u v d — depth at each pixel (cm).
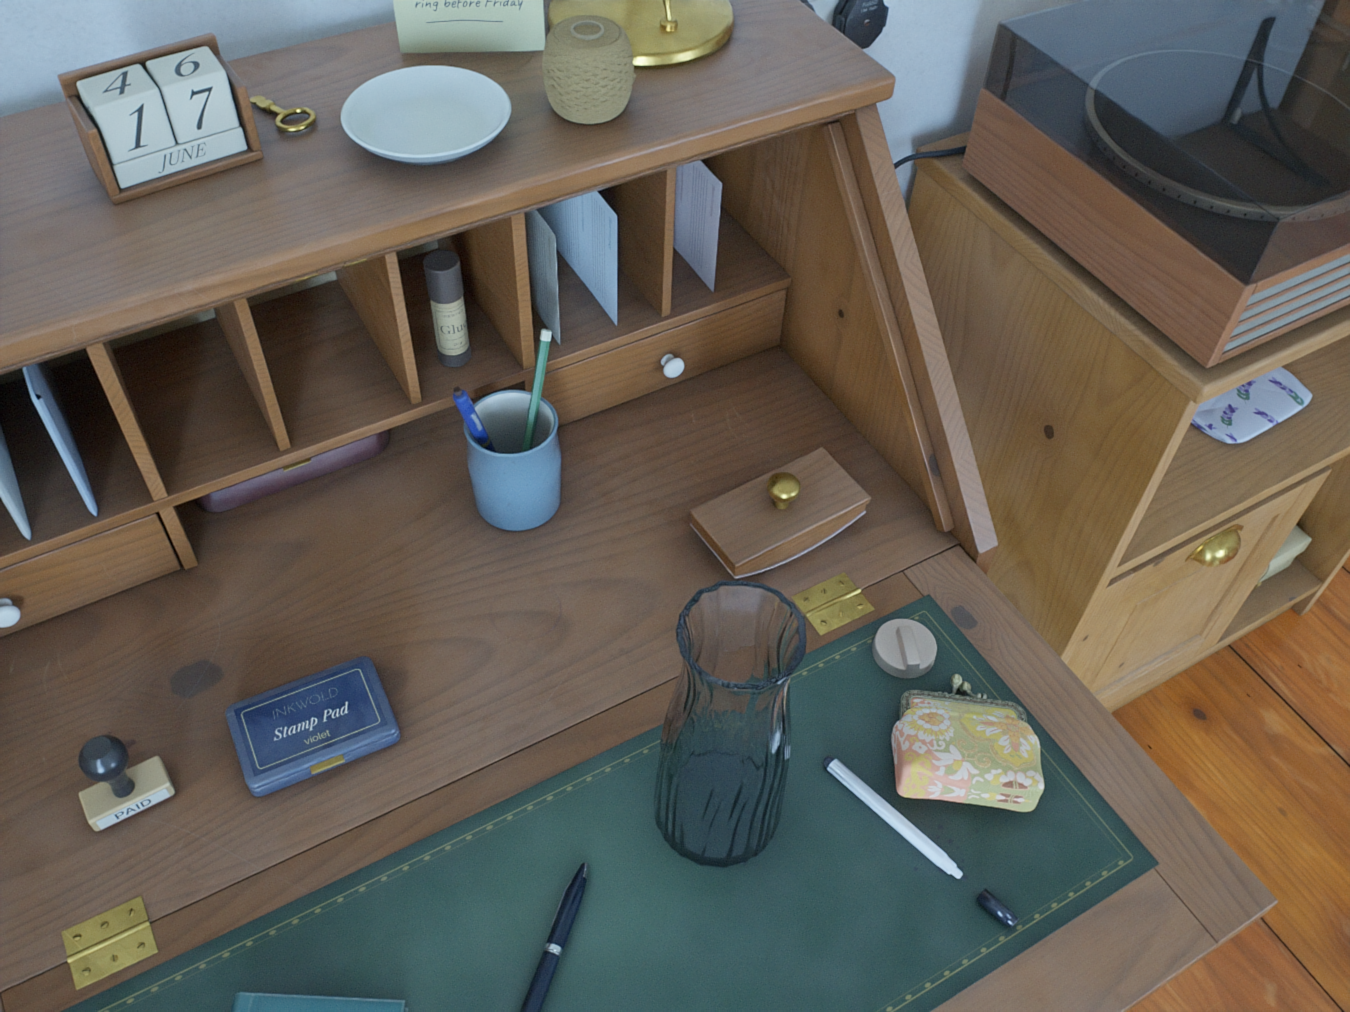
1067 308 113.8
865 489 95.1
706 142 78.1
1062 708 82.6
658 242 91.2
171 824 74.7
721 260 100.9
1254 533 143.9
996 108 112.2
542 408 88.2
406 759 78.3
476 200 72.0
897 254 85.8
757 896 73.1
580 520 92.0
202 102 69.5
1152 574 132.4
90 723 79.0
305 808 75.8
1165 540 129.5
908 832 75.3
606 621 86.0
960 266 125.7
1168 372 104.3
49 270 66.1
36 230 68.4
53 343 64.0
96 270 66.2
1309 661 177.9
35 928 70.0
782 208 97.1
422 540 90.2
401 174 73.0
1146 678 161.7
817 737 80.4
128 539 82.8
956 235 124.4
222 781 76.7
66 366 89.9
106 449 84.6
